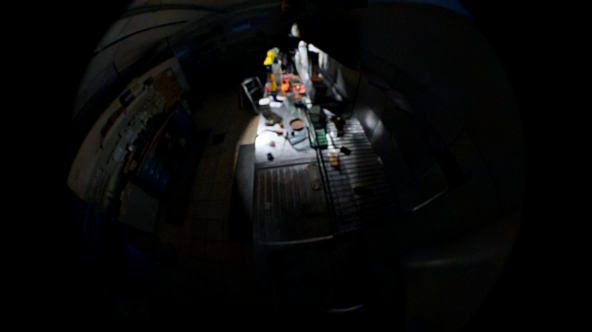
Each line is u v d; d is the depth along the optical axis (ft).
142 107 4.293
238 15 7.720
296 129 3.757
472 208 0.289
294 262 2.639
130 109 3.431
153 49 4.308
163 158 7.228
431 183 0.699
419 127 0.734
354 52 1.371
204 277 3.660
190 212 5.360
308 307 1.946
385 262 1.240
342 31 1.420
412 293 0.363
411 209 0.935
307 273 2.474
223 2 3.456
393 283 0.968
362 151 1.910
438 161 0.591
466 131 0.330
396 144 1.121
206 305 2.846
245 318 2.775
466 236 0.260
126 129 3.189
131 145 3.649
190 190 6.059
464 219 0.341
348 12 0.992
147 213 4.173
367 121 1.611
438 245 0.466
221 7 4.242
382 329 0.525
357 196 2.240
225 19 7.674
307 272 2.488
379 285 1.252
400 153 1.076
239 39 10.605
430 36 0.280
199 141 8.202
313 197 2.678
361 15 0.819
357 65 1.435
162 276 3.107
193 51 8.963
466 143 0.346
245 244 4.640
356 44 1.212
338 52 1.452
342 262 1.927
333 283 2.265
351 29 1.178
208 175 6.540
